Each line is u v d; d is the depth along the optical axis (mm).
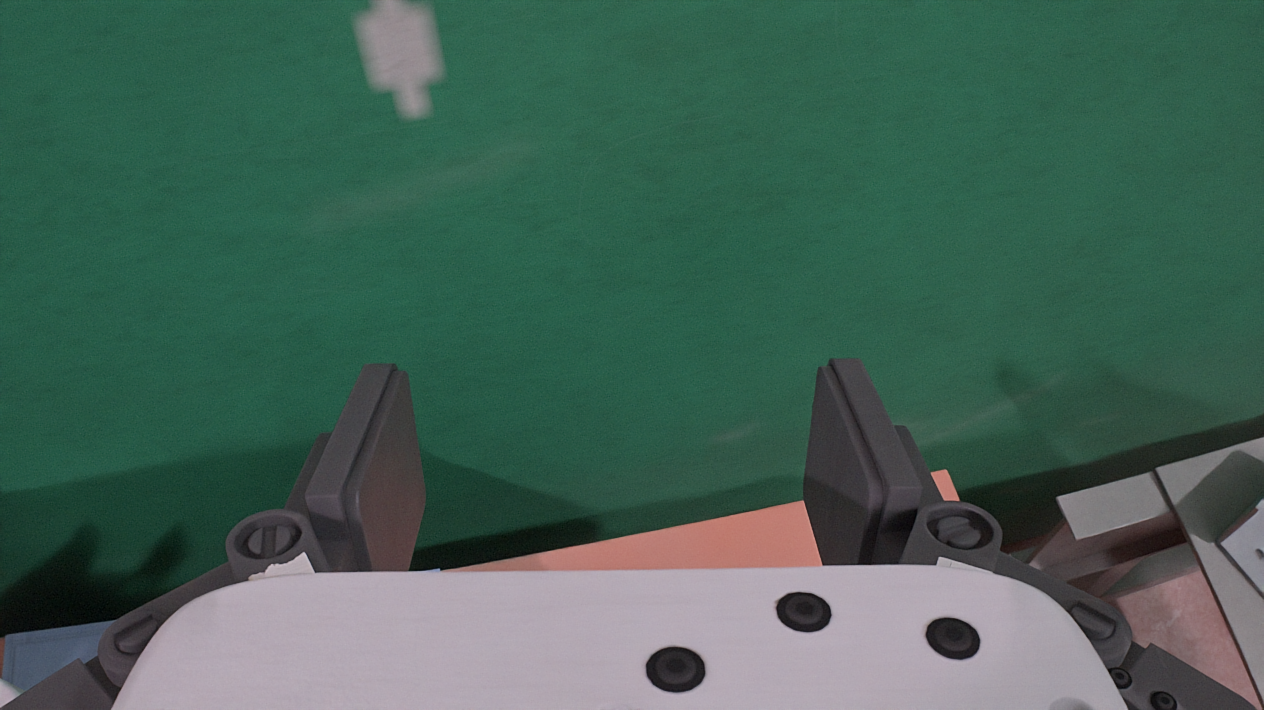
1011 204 526
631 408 629
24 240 386
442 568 786
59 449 527
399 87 373
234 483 603
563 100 399
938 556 112
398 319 500
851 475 133
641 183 453
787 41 395
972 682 76
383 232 442
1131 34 424
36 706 96
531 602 85
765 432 700
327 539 123
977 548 116
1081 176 516
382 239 446
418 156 408
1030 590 87
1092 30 418
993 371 698
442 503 687
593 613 84
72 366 467
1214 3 412
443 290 488
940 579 88
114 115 346
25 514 579
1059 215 545
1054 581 115
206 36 329
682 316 553
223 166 384
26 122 335
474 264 476
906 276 567
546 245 476
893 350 639
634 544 458
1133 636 1013
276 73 352
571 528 770
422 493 164
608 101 405
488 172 425
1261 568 631
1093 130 483
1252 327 744
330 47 349
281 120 372
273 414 547
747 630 82
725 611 84
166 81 340
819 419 154
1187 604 1032
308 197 412
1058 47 425
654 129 425
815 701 74
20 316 425
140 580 696
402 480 148
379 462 134
